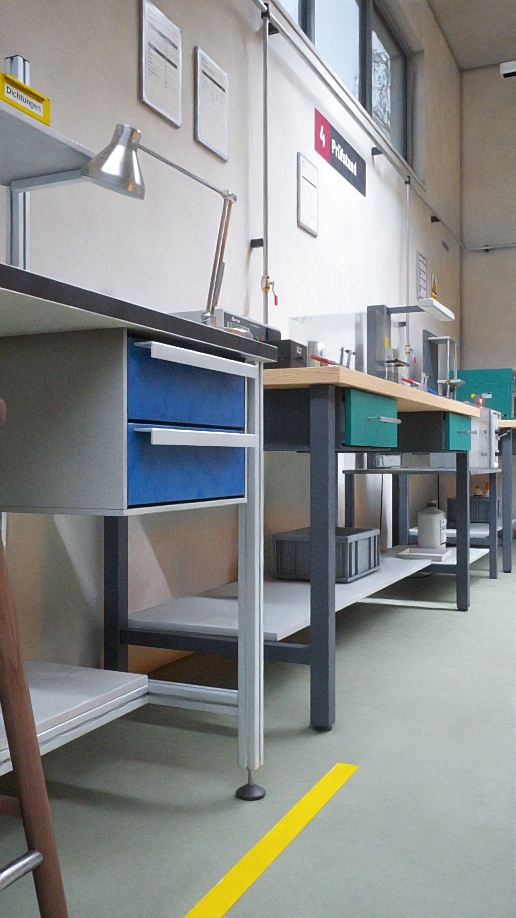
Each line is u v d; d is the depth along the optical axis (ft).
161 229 8.845
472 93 23.286
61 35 7.333
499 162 22.966
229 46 10.317
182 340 4.479
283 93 11.867
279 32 11.291
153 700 5.713
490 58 22.677
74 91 7.497
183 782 5.682
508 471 16.040
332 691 6.778
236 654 7.073
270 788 5.578
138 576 8.424
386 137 16.532
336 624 11.076
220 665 8.884
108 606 7.609
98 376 4.084
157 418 4.303
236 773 5.843
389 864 4.539
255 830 4.951
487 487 21.830
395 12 17.879
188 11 9.386
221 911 4.068
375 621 11.281
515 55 22.515
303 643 9.939
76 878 4.390
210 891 4.254
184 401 4.557
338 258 14.005
